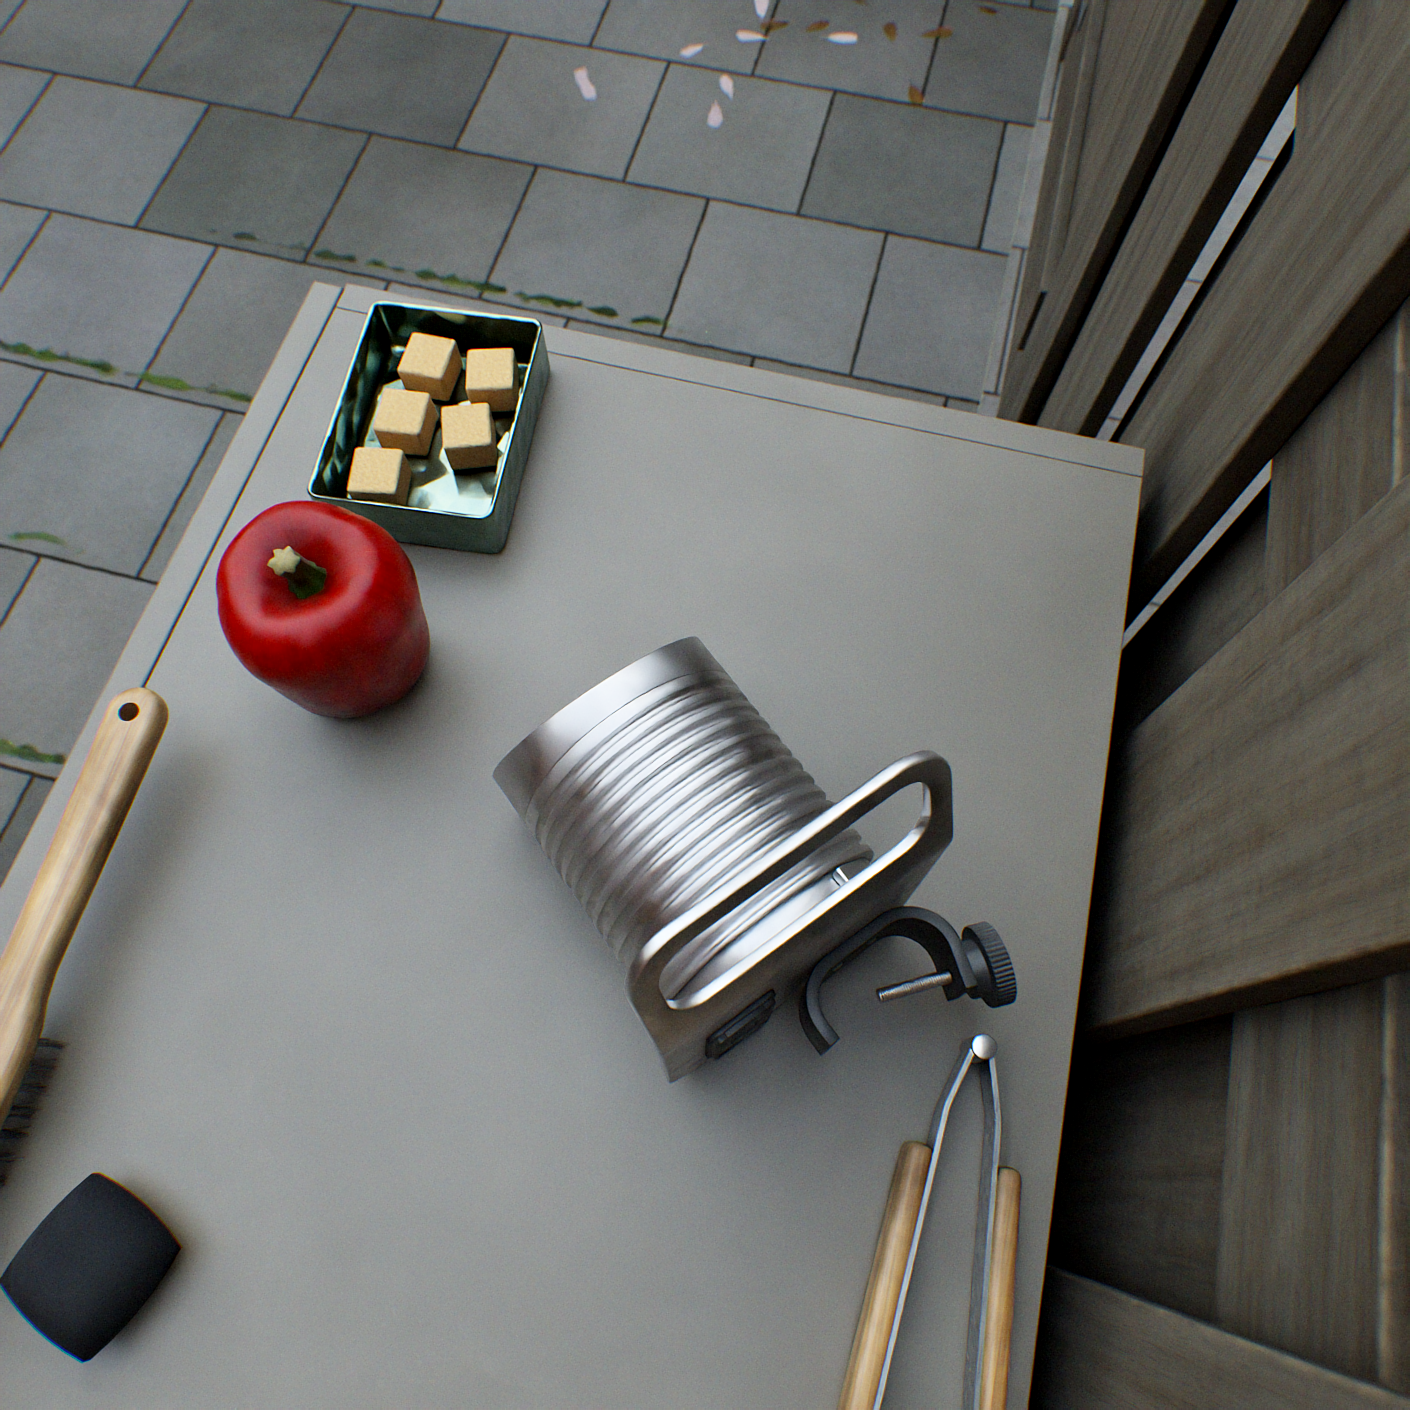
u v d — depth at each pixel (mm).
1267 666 368
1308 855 309
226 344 1644
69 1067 430
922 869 362
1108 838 496
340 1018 437
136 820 470
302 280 1692
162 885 459
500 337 547
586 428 548
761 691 491
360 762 479
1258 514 495
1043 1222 406
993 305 1662
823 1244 404
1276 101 549
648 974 287
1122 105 1080
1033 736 482
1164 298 678
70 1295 373
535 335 541
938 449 542
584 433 547
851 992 439
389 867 461
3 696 1419
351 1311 396
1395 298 366
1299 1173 303
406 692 476
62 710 1411
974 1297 390
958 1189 411
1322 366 400
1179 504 512
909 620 505
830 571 515
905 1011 436
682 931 284
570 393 557
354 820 469
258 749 482
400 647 438
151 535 1513
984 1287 381
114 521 1523
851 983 441
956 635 502
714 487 534
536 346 527
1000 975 388
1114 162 935
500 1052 431
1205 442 495
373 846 465
